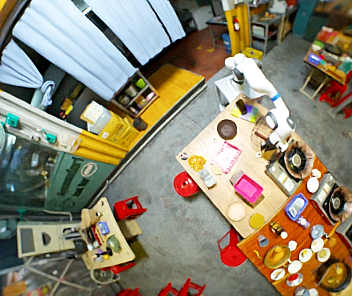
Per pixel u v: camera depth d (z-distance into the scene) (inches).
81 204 86.65
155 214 68.47
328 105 31.76
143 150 88.22
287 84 51.80
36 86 22.42
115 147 71.17
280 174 22.50
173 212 64.22
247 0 30.11
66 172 55.70
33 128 28.47
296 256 12.53
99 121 56.61
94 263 42.96
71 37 20.50
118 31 30.01
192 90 74.70
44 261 27.55
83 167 63.31
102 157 68.86
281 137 17.27
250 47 68.15
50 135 35.54
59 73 63.99
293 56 50.31
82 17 17.18
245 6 33.79
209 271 41.62
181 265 49.50
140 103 82.80
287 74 52.48
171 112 80.59
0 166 28.26
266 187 25.99
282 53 56.42
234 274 34.74
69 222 68.28
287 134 15.62
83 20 18.29
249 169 29.92
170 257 54.22
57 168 48.81
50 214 63.01
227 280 34.32
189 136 75.07
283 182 21.46
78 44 24.65
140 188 79.30
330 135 29.83
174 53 116.61
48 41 15.60
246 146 32.19
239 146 33.21
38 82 22.50
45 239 36.62
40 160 89.21
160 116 77.40
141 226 69.64
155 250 59.62
